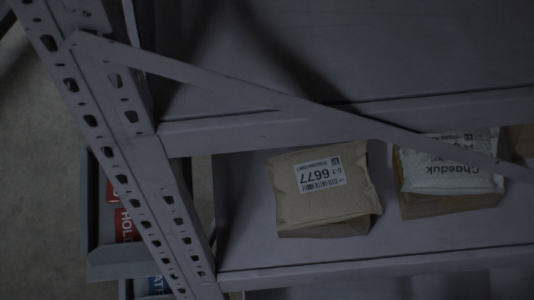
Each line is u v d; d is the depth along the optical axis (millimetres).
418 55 875
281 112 862
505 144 1320
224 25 900
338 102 865
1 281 2475
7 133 2633
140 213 1034
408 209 1248
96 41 702
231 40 893
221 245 1293
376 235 1284
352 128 866
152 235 1099
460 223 1282
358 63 876
